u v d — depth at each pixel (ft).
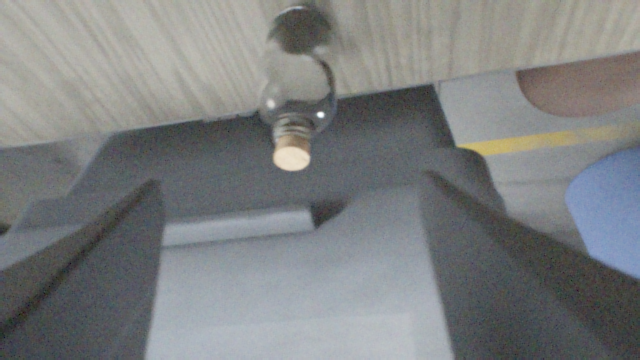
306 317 1.177
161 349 1.404
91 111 0.935
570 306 0.192
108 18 0.758
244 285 1.080
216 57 0.822
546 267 0.220
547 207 5.711
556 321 0.200
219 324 1.220
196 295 1.119
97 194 1.303
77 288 0.223
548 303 0.205
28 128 0.978
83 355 0.229
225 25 0.768
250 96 0.899
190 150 1.472
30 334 0.189
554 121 4.447
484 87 4.089
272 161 1.340
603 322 0.180
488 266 0.261
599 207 4.756
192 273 1.074
